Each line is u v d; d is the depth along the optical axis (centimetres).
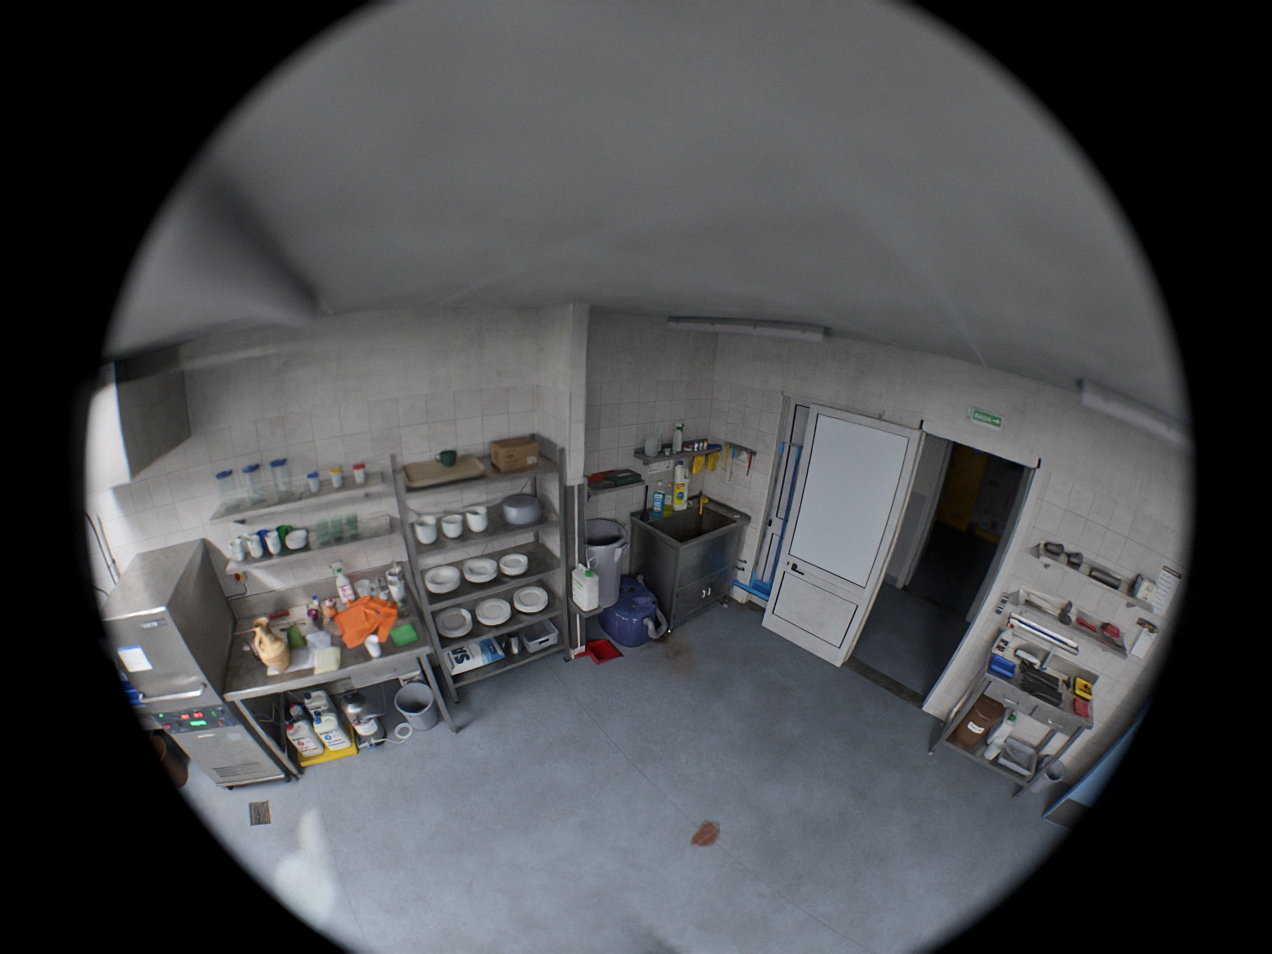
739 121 21.9
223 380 125.2
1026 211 18.2
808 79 14.4
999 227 24.1
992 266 35.4
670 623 330.2
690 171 33.5
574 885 127.1
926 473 360.0
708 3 9.0
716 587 358.1
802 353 283.3
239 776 101.9
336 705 202.7
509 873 127.7
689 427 359.4
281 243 37.6
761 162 28.9
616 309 245.1
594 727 234.9
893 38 7.7
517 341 236.0
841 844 142.1
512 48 12.8
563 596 269.2
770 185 34.2
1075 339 46.4
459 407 226.5
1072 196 11.5
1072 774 106.8
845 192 30.8
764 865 138.1
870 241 44.7
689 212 47.1
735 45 12.5
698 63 14.8
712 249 68.4
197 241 13.5
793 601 316.9
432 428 219.4
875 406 245.5
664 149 28.8
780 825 162.4
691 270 92.7
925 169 20.6
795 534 306.5
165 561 100.5
